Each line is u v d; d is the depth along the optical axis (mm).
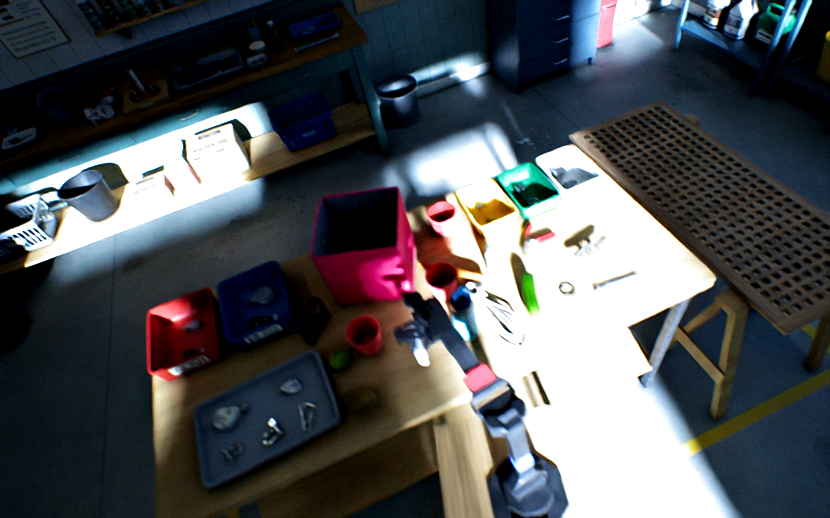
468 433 1459
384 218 1739
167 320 1760
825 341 2011
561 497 1303
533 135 3455
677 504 1886
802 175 2830
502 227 1781
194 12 2989
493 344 1506
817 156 2905
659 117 2273
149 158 3504
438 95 3976
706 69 3623
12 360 2894
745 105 3298
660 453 2010
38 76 2910
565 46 3644
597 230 1727
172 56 3087
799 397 2062
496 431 1044
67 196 3224
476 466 1396
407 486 1902
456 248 1779
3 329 2882
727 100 3361
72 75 2972
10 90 2904
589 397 2008
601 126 2297
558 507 1289
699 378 2180
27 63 2845
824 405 2027
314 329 1615
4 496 2352
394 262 1514
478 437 1447
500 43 3737
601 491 1304
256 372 1578
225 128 3348
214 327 1611
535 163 2004
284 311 1715
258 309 1740
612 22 3874
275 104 3585
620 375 2045
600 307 1529
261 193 3529
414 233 1861
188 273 3124
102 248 3420
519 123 3568
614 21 3897
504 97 3809
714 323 2336
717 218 1847
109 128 2723
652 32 4066
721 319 2343
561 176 1925
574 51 3708
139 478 2301
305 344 1617
